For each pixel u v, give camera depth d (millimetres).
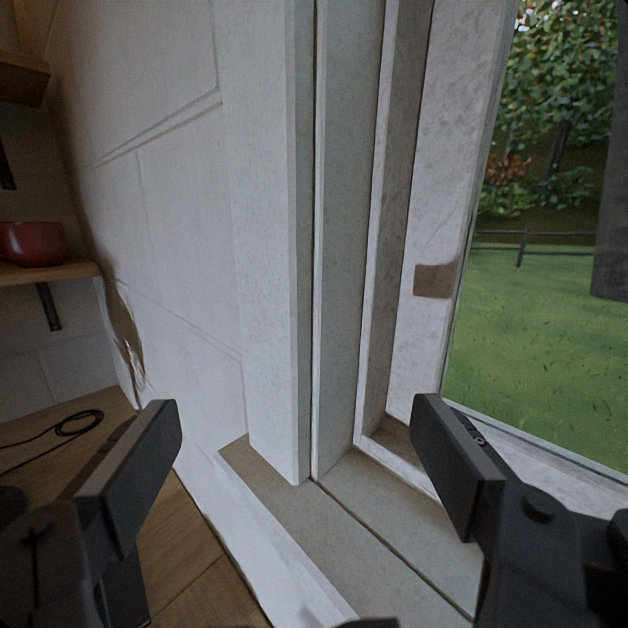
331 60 133
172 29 214
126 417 730
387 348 232
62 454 618
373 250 187
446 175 179
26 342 708
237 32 142
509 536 54
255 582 376
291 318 165
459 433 80
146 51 251
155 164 295
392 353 239
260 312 185
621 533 55
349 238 174
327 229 158
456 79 165
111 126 365
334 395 205
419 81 175
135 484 73
